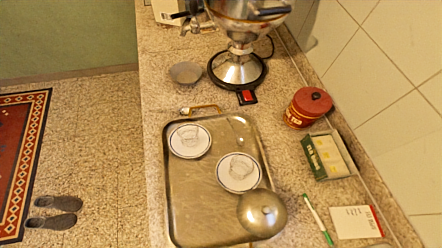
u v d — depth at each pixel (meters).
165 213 0.507
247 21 0.464
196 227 0.509
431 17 0.361
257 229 0.429
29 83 1.837
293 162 0.595
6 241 1.231
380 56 0.464
